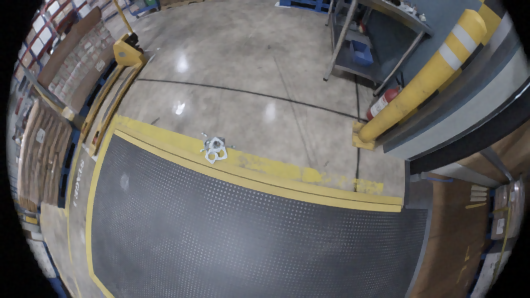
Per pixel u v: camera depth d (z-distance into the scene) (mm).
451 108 377
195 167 910
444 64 279
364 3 533
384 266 633
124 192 799
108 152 913
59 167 584
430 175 881
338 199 847
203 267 663
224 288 611
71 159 815
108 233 629
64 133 679
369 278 609
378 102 920
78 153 876
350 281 619
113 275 451
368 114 1056
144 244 667
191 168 906
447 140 540
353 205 829
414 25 482
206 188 863
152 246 673
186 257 678
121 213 729
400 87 717
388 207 808
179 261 659
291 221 802
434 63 324
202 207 817
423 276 499
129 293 415
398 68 809
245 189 870
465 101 288
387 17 934
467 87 261
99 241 564
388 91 809
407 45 719
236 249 728
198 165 916
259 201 845
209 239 742
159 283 553
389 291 521
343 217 803
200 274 639
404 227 735
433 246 612
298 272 673
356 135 1012
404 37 738
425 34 500
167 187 849
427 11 406
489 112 194
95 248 511
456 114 364
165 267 623
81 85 870
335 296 578
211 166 919
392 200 827
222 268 671
